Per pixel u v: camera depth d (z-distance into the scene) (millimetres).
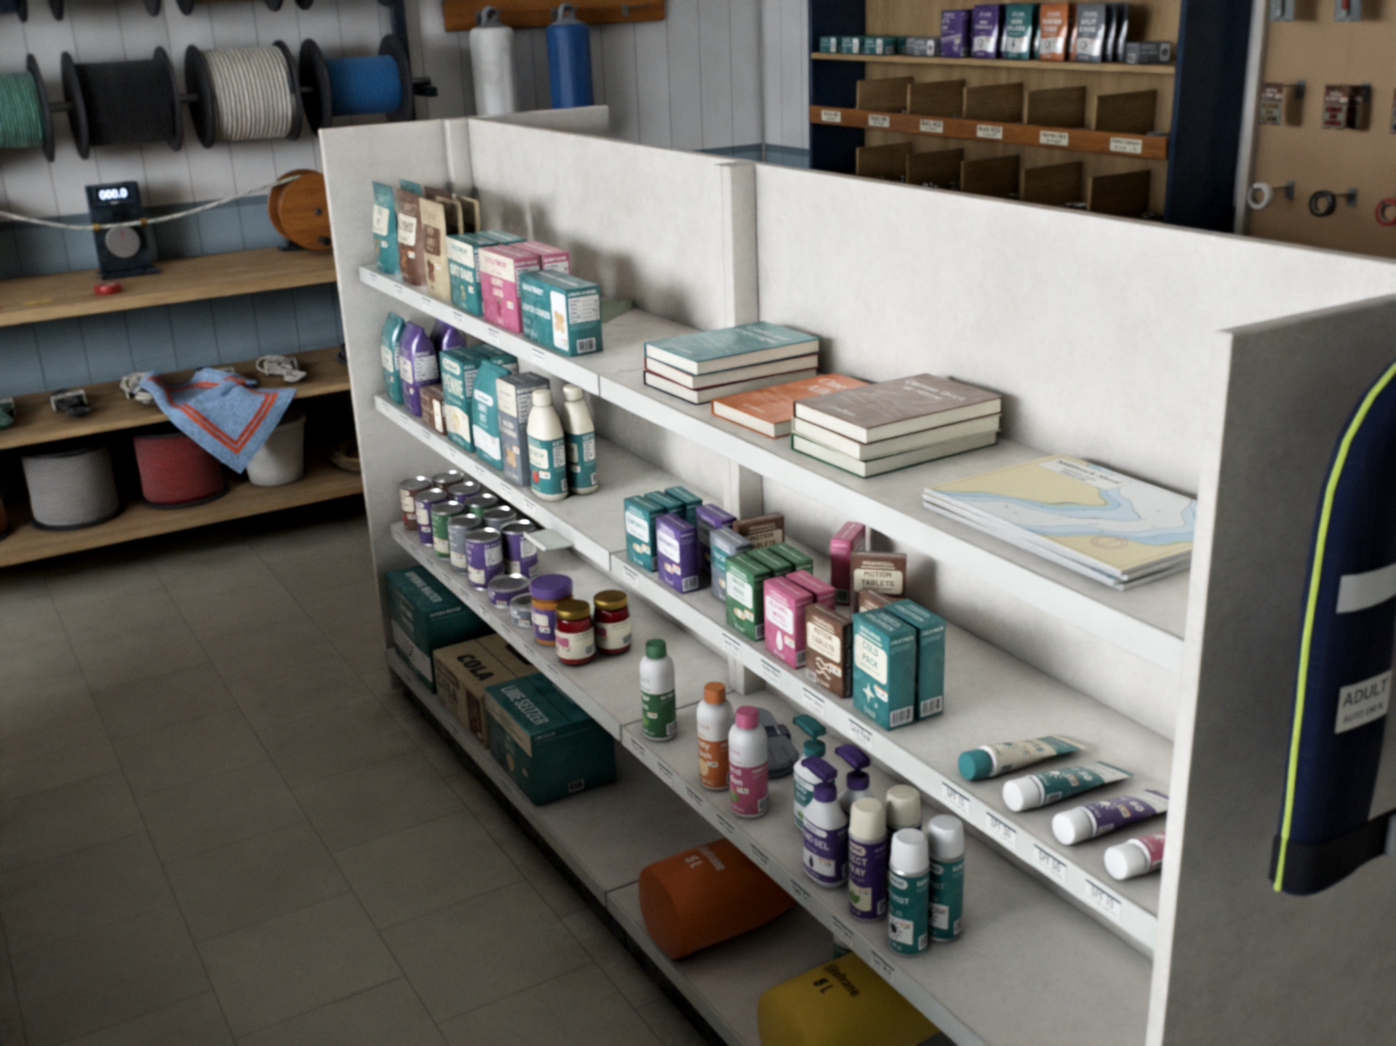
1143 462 1656
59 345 4477
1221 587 1192
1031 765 1666
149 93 4080
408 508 3338
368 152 3146
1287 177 3531
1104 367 1678
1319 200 3467
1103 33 3707
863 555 2013
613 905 2516
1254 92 3531
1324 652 1141
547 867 2860
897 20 4693
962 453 1804
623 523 2462
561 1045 2379
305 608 4114
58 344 4475
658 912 2339
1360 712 1173
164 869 2904
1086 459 1736
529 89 5009
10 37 4167
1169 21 3754
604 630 2679
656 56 5216
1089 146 3774
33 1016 2497
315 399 4944
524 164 2992
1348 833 1220
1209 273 1518
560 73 4871
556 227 2920
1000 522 1526
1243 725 1266
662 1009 2453
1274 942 1399
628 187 2613
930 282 1922
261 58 4230
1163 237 1561
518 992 2508
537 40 4972
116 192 4213
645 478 2681
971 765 1622
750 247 2271
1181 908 1300
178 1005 2510
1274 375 1147
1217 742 1253
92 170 4380
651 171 2525
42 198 4333
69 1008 2513
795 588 1914
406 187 3126
